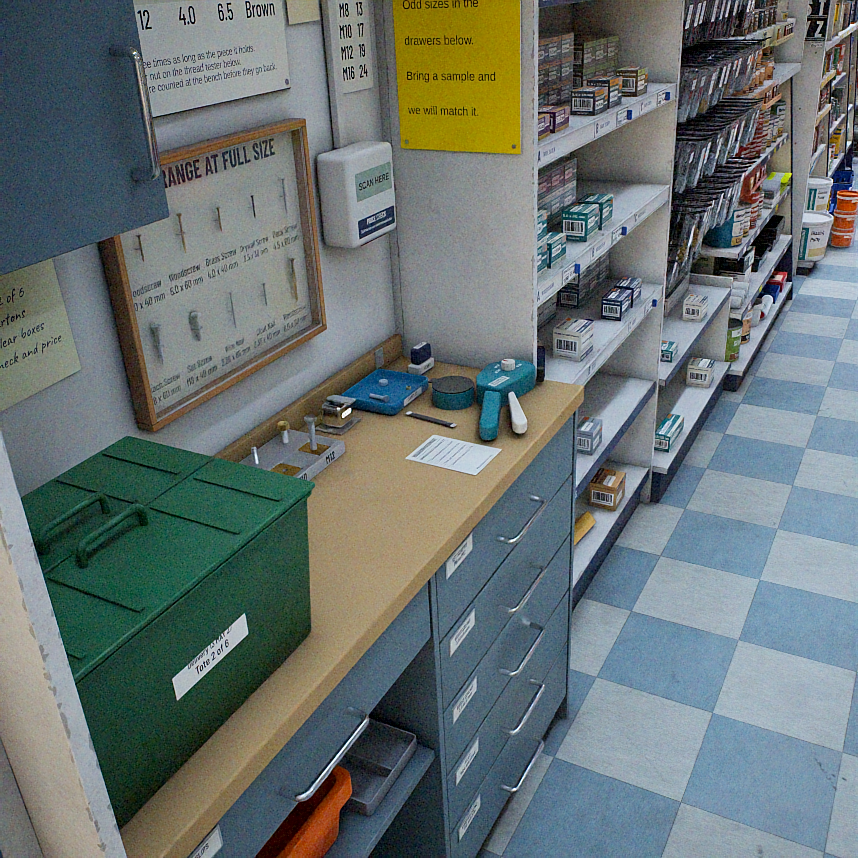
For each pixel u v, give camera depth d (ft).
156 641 2.971
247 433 5.279
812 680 7.611
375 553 4.422
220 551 3.194
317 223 5.557
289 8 4.946
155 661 2.990
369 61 5.710
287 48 5.015
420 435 5.513
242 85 4.702
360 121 5.768
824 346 13.990
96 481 3.684
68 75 2.996
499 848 6.304
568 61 7.232
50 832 2.538
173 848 2.983
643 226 8.895
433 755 5.044
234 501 3.495
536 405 5.811
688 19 8.125
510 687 5.946
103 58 3.108
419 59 5.655
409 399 5.887
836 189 19.561
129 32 3.185
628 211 7.770
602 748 7.066
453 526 4.603
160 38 4.162
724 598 8.641
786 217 15.367
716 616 8.412
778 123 14.023
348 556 4.410
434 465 5.170
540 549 5.984
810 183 17.404
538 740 6.493
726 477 10.632
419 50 5.630
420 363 6.273
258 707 3.525
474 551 4.972
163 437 4.701
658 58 8.179
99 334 4.204
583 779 6.806
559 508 6.191
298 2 5.003
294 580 3.666
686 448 11.073
